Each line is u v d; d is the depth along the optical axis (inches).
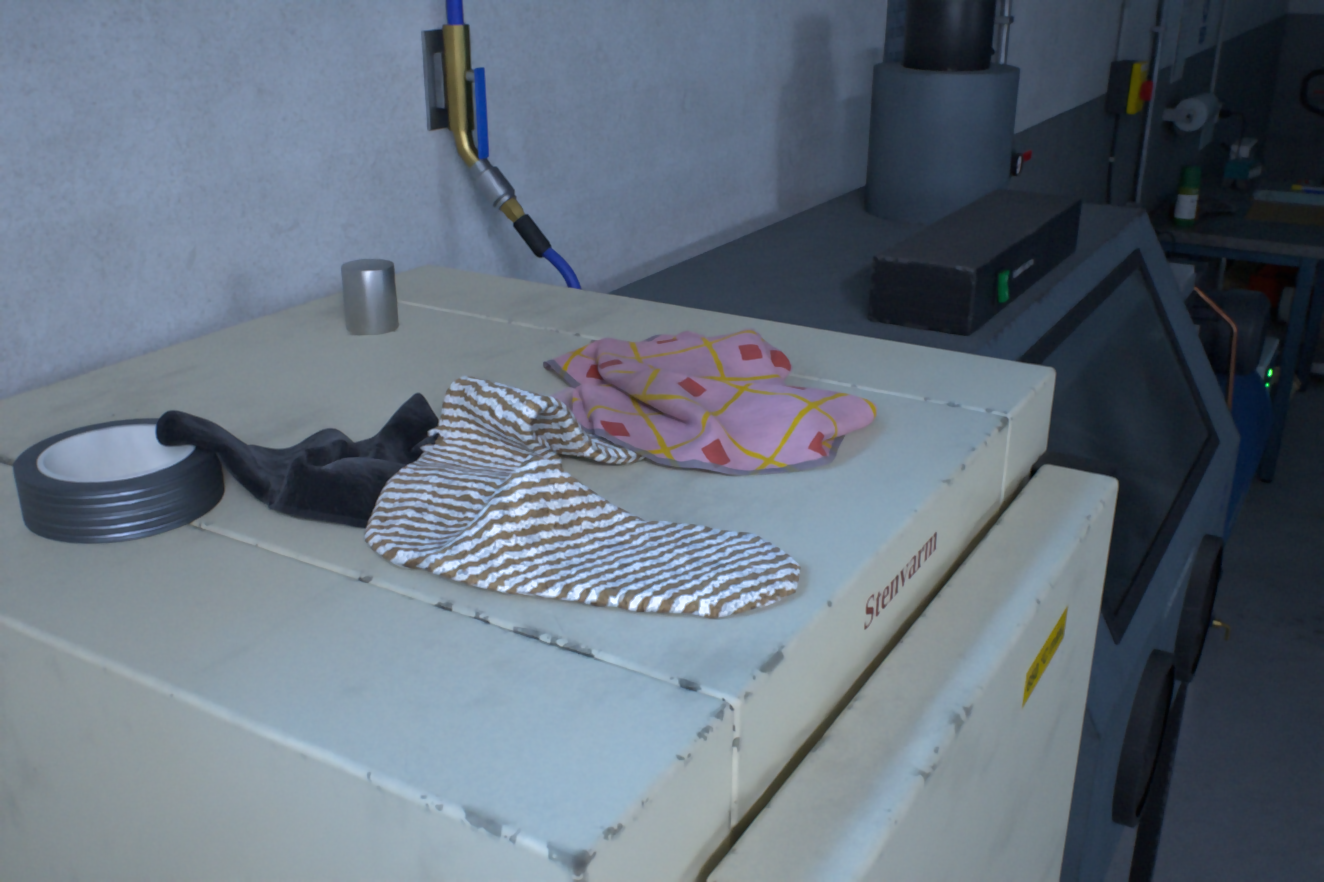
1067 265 60.33
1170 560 58.03
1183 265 117.12
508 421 27.10
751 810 21.48
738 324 39.03
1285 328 229.19
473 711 19.73
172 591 23.28
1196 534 62.44
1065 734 33.57
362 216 45.06
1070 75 126.57
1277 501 168.95
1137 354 75.43
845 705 24.79
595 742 18.99
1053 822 34.76
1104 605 49.95
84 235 35.74
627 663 21.07
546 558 23.62
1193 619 63.17
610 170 58.24
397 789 18.05
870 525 25.90
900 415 31.76
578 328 38.61
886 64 70.25
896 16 83.95
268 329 38.46
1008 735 26.92
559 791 17.91
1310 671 130.26
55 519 24.91
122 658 21.14
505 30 49.85
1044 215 57.71
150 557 24.53
